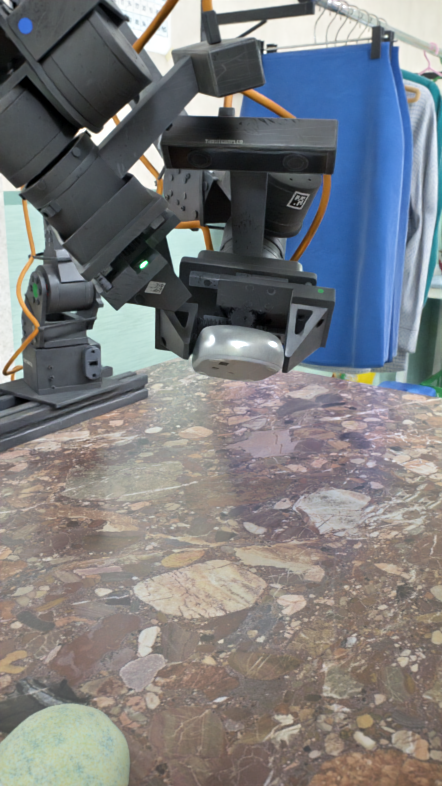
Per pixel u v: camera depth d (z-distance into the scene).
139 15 1.487
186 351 0.523
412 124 1.643
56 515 0.769
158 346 0.572
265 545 0.715
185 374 1.311
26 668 0.533
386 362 1.680
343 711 0.496
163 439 0.992
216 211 0.637
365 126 1.550
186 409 1.118
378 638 0.575
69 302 0.986
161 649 0.557
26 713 0.489
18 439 0.955
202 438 0.998
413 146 1.641
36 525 0.746
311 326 0.522
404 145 1.561
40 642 0.562
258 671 0.535
